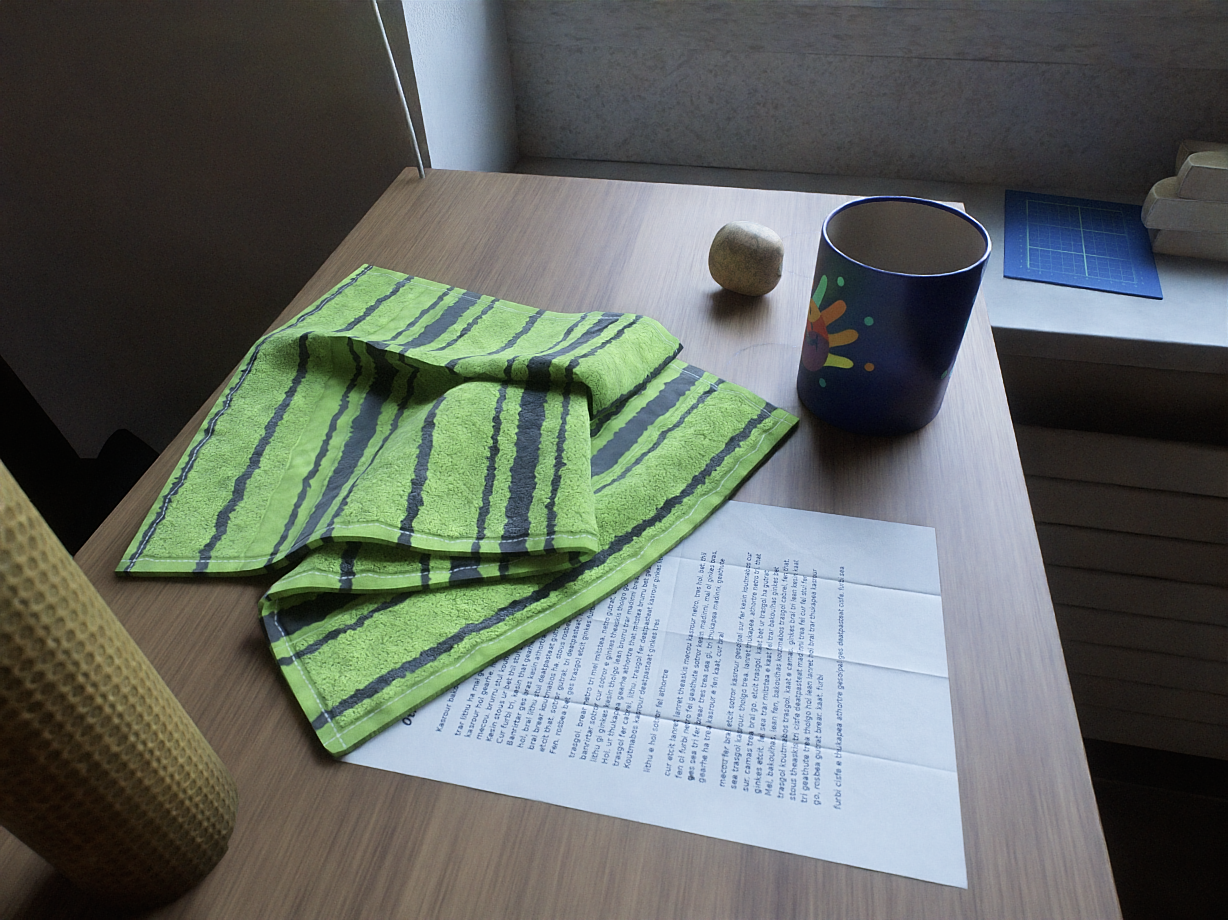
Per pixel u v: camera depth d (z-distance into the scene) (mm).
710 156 947
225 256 867
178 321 945
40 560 209
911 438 452
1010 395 1002
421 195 678
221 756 329
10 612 199
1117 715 1237
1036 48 809
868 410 440
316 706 340
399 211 659
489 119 880
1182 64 794
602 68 905
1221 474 910
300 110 737
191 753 279
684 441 442
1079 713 1252
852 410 444
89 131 795
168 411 1057
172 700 274
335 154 759
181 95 750
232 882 295
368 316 545
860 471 435
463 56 790
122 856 263
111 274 916
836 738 328
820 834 301
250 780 322
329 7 670
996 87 840
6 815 235
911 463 438
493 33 861
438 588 381
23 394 946
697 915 283
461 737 332
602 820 307
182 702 347
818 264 424
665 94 910
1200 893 1260
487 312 544
